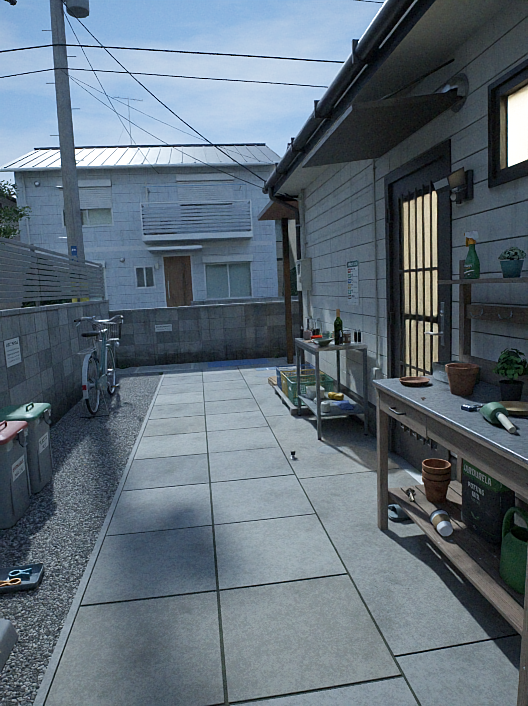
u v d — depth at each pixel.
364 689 1.514
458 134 2.466
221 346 8.745
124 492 3.164
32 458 3.151
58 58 7.954
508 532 1.794
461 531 2.053
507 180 2.065
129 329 8.481
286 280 7.895
